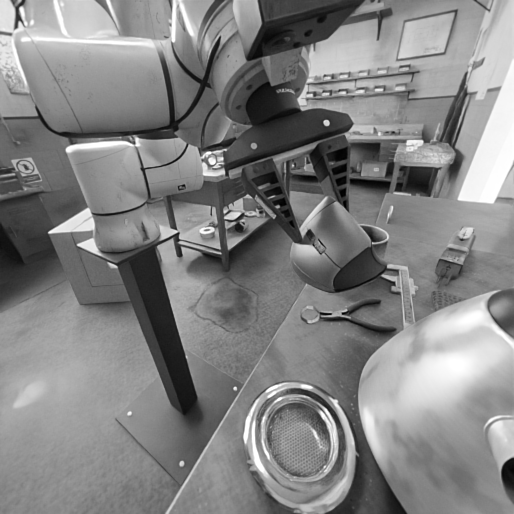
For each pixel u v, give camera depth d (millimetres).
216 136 395
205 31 212
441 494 174
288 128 222
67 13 259
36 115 3033
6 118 2822
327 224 215
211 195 2076
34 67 238
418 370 205
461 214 990
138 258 802
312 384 291
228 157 215
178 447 1111
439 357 194
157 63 282
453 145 3172
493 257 549
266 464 226
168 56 287
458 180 2459
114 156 638
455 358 183
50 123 270
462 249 513
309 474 238
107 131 305
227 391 1324
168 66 287
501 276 490
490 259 543
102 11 290
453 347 188
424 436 186
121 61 267
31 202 2570
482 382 166
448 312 217
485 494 157
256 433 248
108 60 262
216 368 1447
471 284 472
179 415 1229
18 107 2887
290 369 336
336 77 4448
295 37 158
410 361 216
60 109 260
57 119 266
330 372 329
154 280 878
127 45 273
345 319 410
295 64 191
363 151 4769
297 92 248
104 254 720
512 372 156
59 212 3445
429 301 437
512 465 217
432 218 969
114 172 650
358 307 427
